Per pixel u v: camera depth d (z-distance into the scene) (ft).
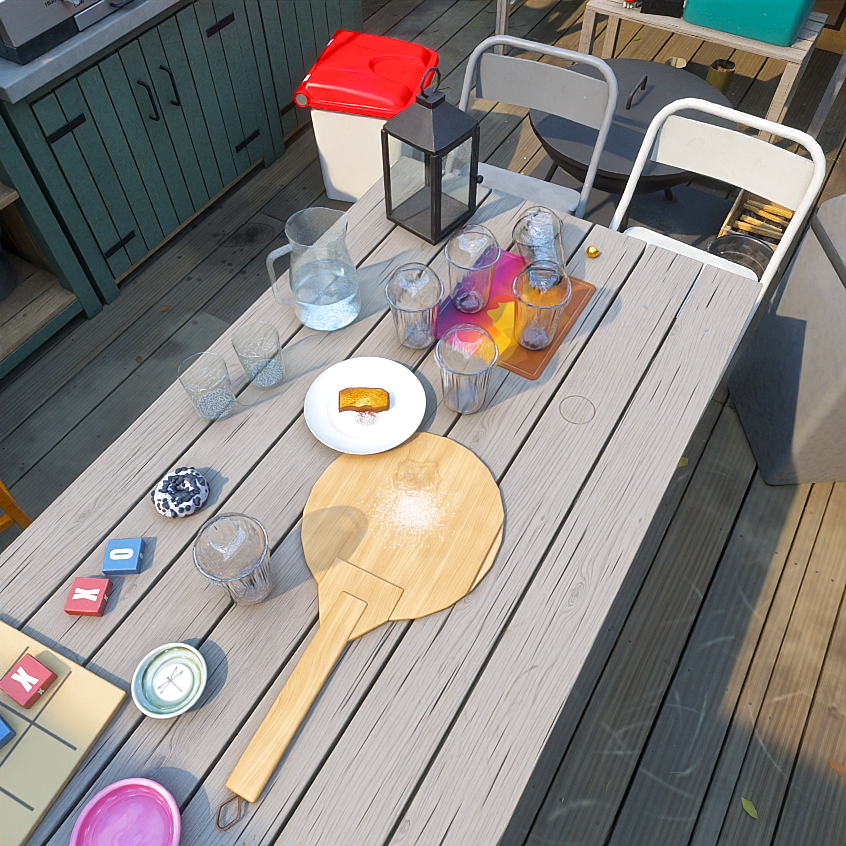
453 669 3.140
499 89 6.232
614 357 4.132
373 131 7.793
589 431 3.843
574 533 3.503
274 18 8.116
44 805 2.819
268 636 3.235
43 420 6.948
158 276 8.060
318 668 3.105
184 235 8.475
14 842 2.748
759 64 10.368
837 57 10.446
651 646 5.620
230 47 7.737
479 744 2.965
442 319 4.309
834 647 5.595
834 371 5.258
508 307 4.357
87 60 6.384
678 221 8.432
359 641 3.216
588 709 5.359
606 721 5.310
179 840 2.718
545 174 8.970
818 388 5.472
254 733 3.002
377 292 4.457
